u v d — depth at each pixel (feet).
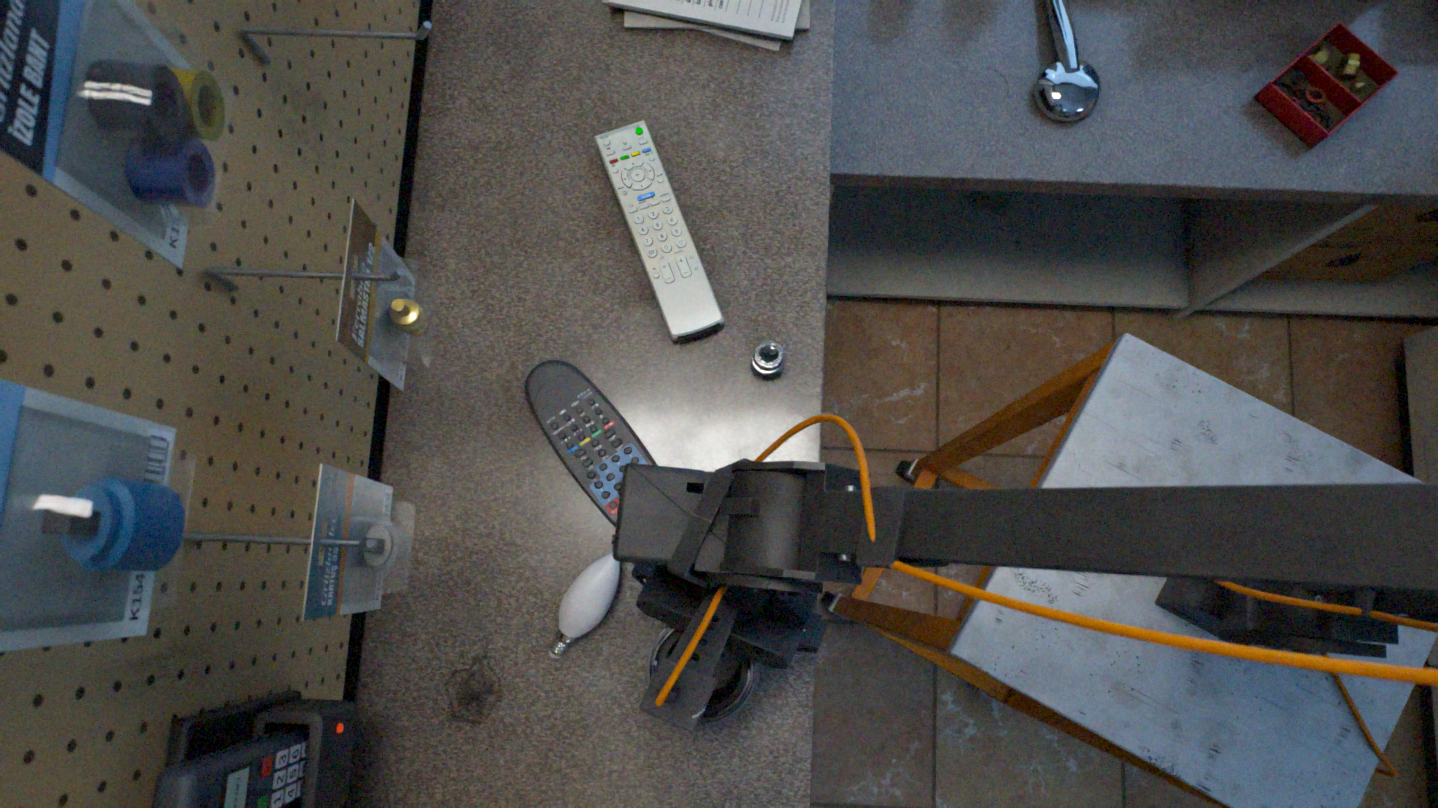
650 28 2.636
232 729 1.717
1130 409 2.360
